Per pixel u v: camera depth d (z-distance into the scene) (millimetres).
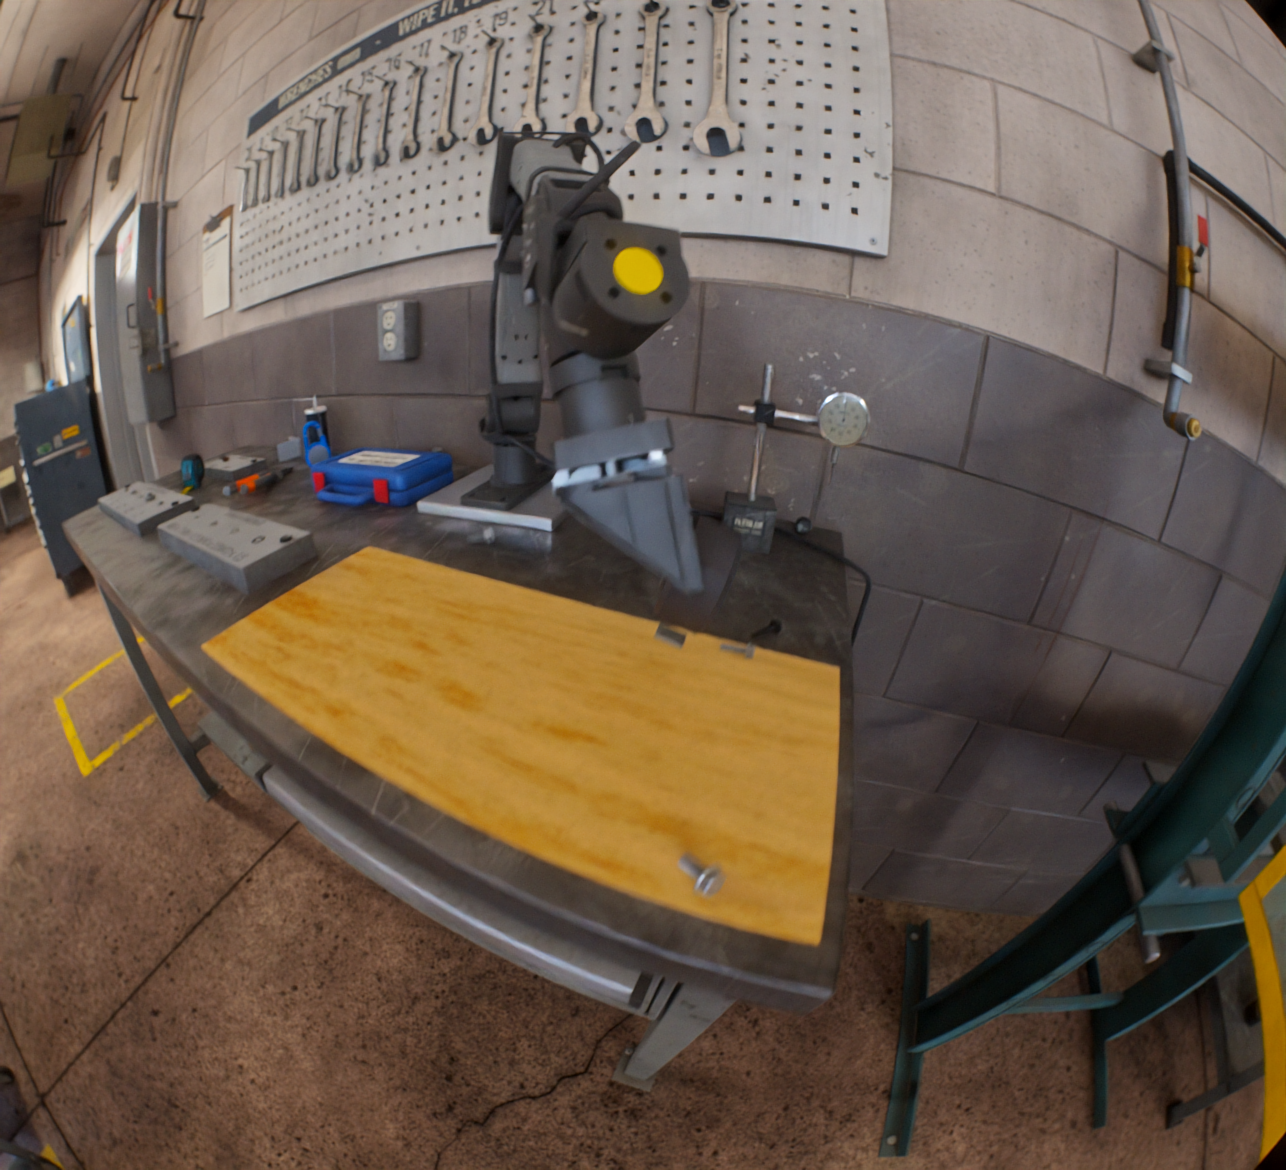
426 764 266
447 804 243
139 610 366
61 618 1629
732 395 642
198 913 737
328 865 977
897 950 841
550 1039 700
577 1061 661
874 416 578
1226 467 324
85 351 1522
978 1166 296
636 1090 610
